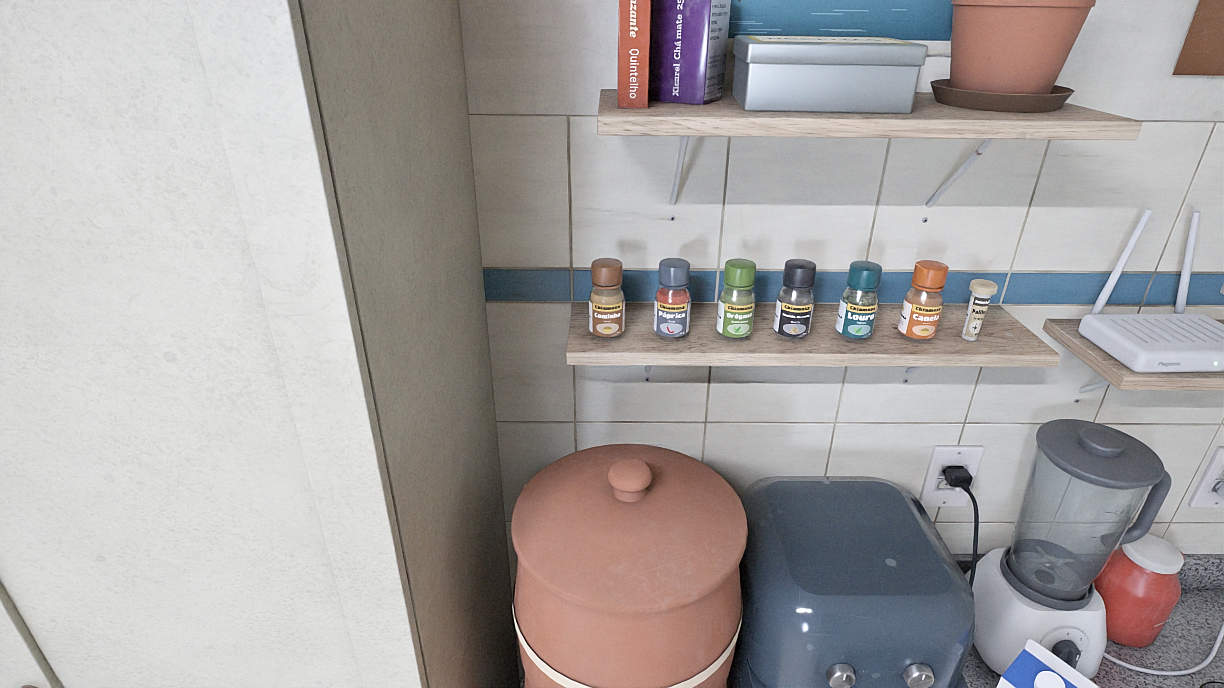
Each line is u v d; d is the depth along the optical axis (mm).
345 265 444
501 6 766
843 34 776
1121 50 794
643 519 677
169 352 471
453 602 751
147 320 459
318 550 559
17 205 422
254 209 416
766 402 1014
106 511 537
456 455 762
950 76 733
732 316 817
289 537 552
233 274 444
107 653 615
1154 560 1022
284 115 390
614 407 1016
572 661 666
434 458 667
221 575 571
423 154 622
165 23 375
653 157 843
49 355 471
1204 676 1035
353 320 458
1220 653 1072
